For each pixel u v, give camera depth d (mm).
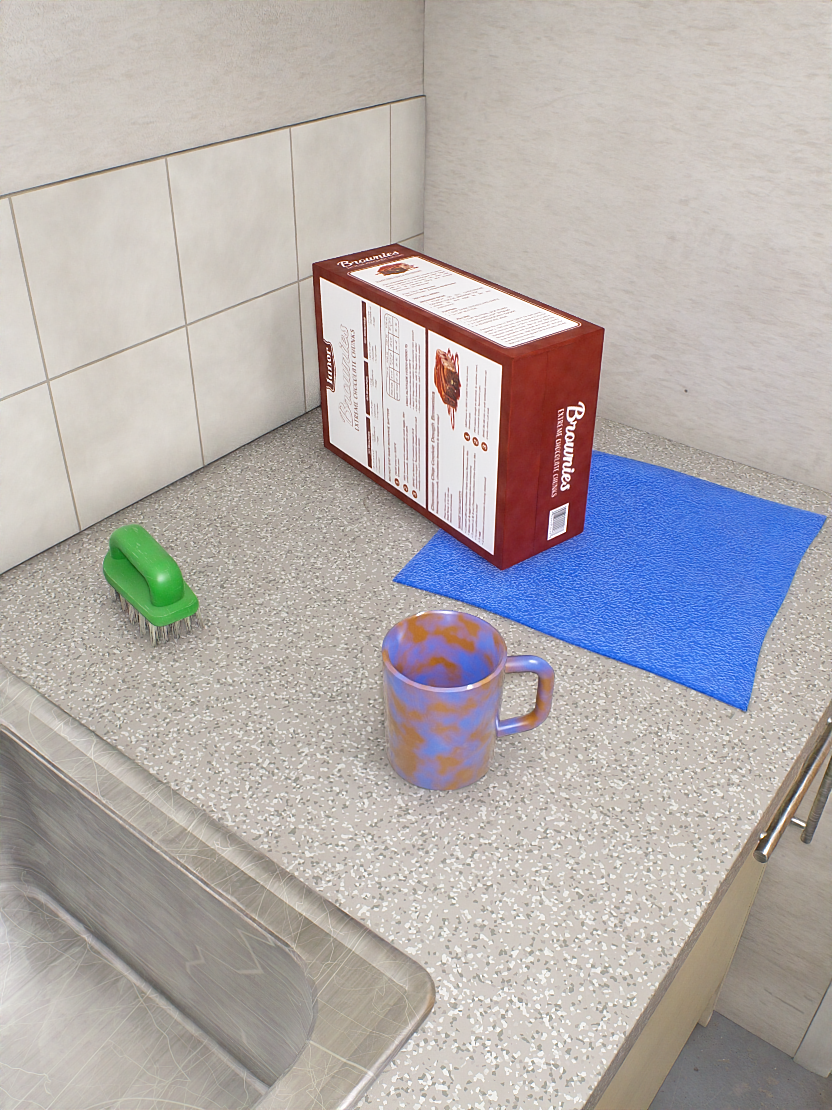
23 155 719
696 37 855
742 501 940
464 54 1003
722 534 894
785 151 854
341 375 942
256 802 634
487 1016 516
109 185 779
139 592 758
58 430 827
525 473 798
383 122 1012
